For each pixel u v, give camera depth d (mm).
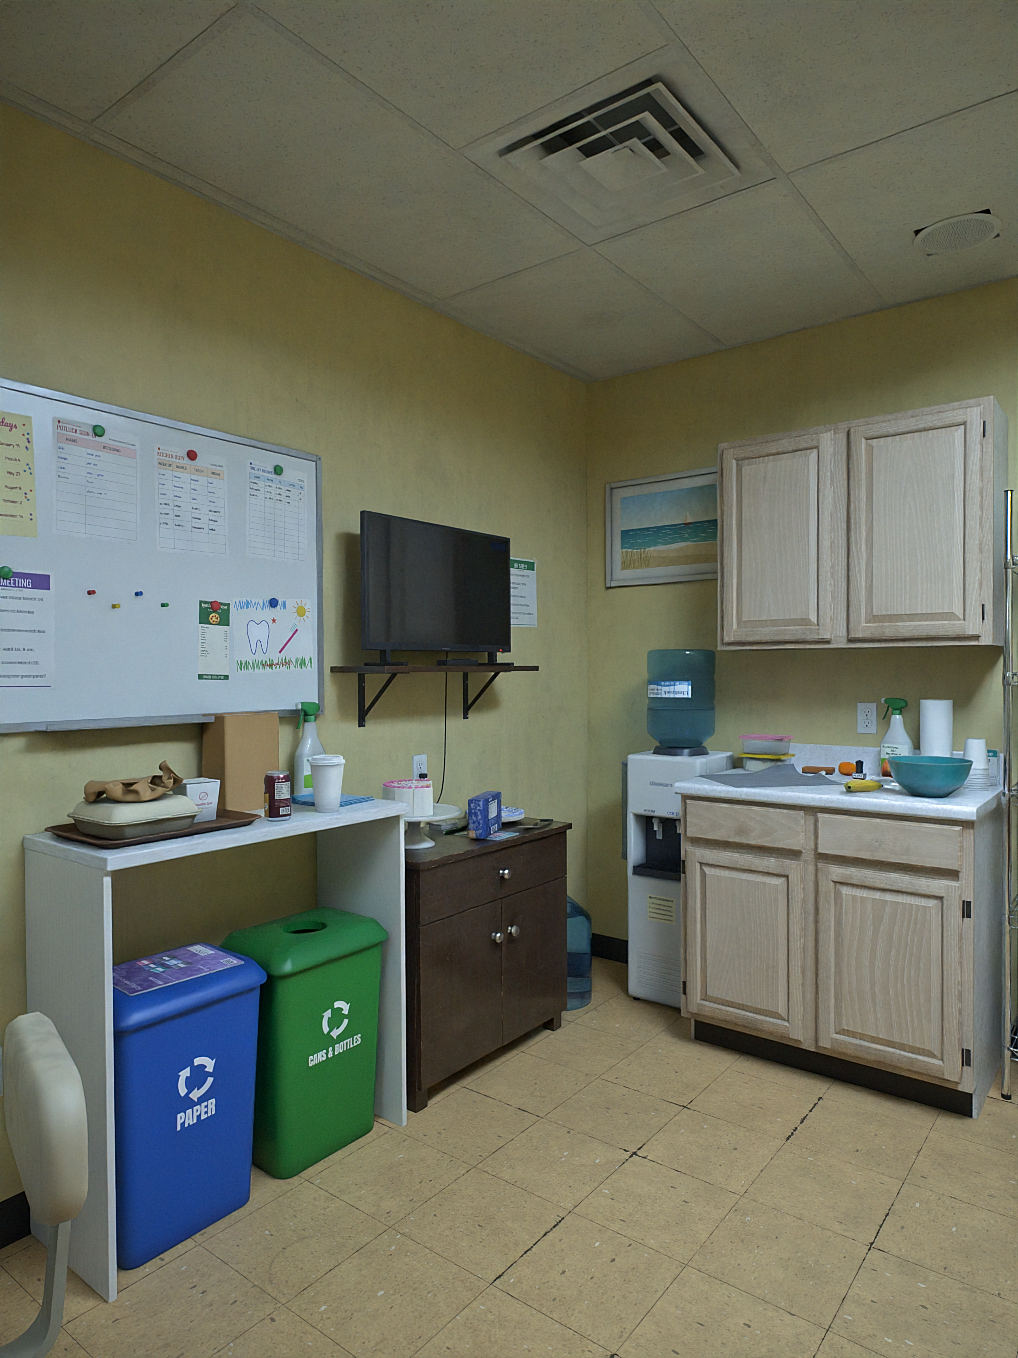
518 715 3465
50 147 2008
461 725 3186
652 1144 2336
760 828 2734
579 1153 2294
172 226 2254
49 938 1896
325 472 2667
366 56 1791
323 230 2502
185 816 1966
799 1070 2759
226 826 2015
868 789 2682
